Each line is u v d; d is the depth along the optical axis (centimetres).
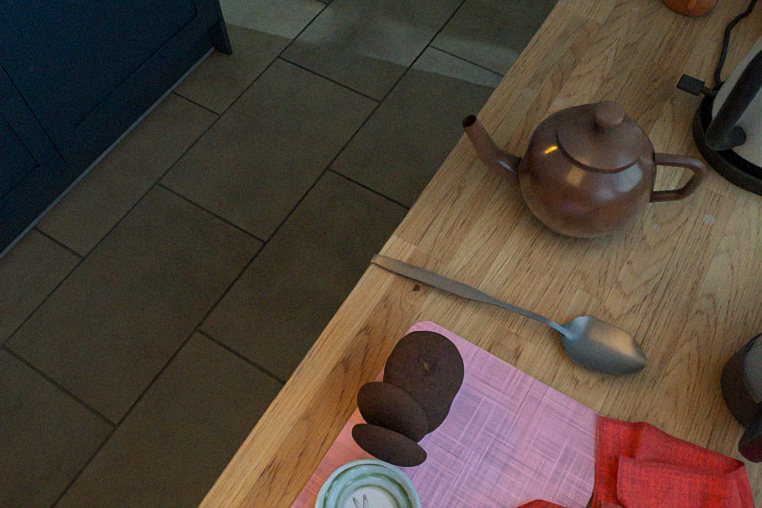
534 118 85.9
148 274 179.6
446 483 63.0
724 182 80.4
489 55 219.4
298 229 186.2
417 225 77.9
